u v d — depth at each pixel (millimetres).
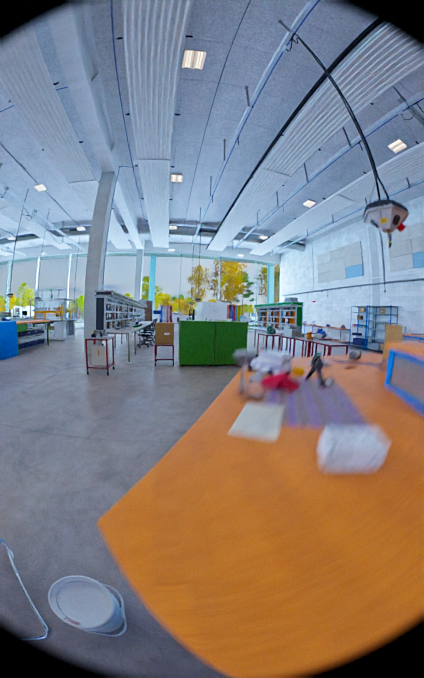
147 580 133
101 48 1097
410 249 5536
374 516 195
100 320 4843
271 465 392
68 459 1326
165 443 1795
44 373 3434
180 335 4709
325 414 617
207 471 378
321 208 6827
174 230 11374
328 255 10699
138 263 14045
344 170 5126
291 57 1511
